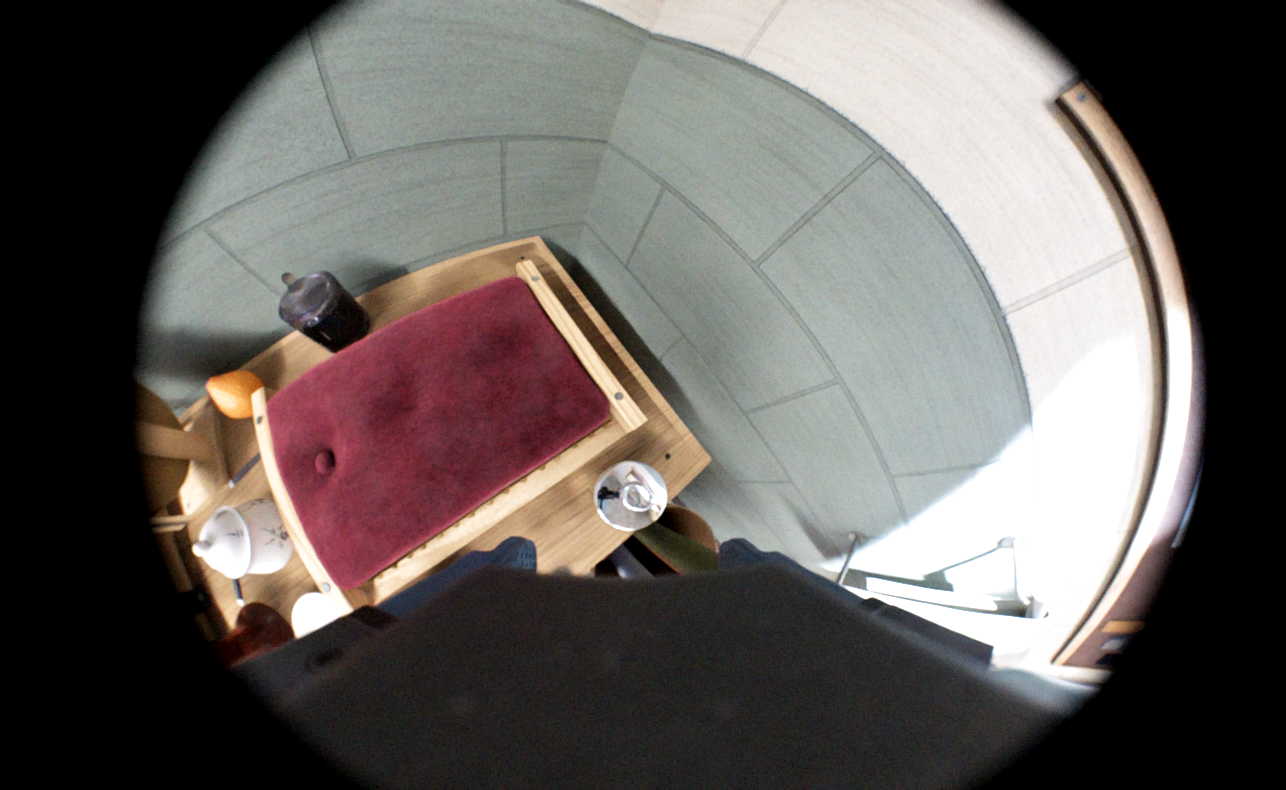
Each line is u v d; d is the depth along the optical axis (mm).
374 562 107
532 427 231
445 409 190
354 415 136
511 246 360
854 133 109
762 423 429
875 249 169
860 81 69
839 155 133
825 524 436
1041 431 92
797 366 317
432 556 164
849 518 375
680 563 393
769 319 309
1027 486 109
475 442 198
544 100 160
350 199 105
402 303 242
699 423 582
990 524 155
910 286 162
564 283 385
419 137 110
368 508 121
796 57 79
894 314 189
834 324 247
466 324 227
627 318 552
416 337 193
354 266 172
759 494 564
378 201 137
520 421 227
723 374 435
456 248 301
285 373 117
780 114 135
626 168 299
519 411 230
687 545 430
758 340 342
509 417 222
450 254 301
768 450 455
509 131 178
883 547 333
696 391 521
